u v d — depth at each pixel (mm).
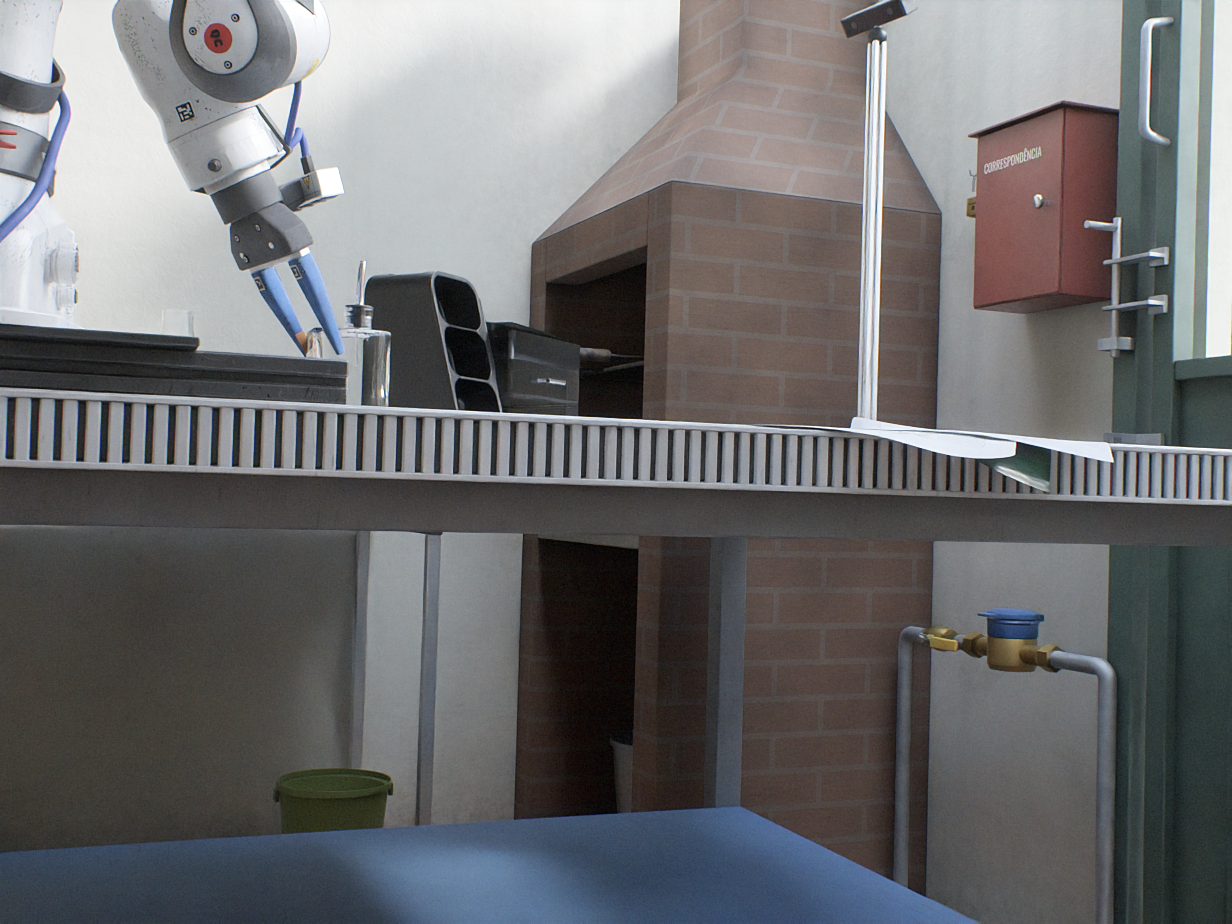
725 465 966
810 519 1035
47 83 930
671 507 994
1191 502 1113
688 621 2478
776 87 2775
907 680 2577
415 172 3057
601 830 2179
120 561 2811
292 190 1316
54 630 2762
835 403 2601
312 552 2961
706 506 1004
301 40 1188
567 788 3069
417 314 1815
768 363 2547
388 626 3023
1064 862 2329
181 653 2855
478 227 3112
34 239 860
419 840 2085
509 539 3133
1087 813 2283
